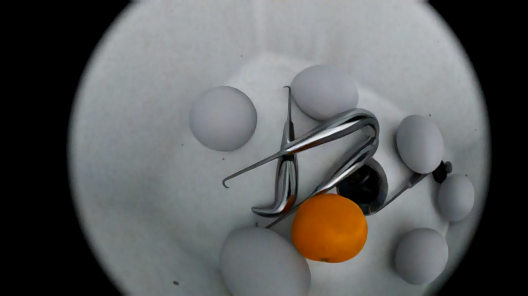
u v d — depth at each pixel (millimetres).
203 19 82
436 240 57
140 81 67
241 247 73
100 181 52
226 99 93
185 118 132
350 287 91
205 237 113
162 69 80
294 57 186
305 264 75
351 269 100
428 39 60
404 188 121
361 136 155
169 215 117
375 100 173
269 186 135
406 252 74
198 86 128
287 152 118
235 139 105
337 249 65
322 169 141
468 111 71
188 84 115
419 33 63
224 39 121
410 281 57
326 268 103
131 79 58
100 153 50
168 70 86
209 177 138
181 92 112
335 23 113
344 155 147
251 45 167
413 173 135
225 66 149
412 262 62
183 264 70
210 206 127
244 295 52
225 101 92
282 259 68
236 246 75
